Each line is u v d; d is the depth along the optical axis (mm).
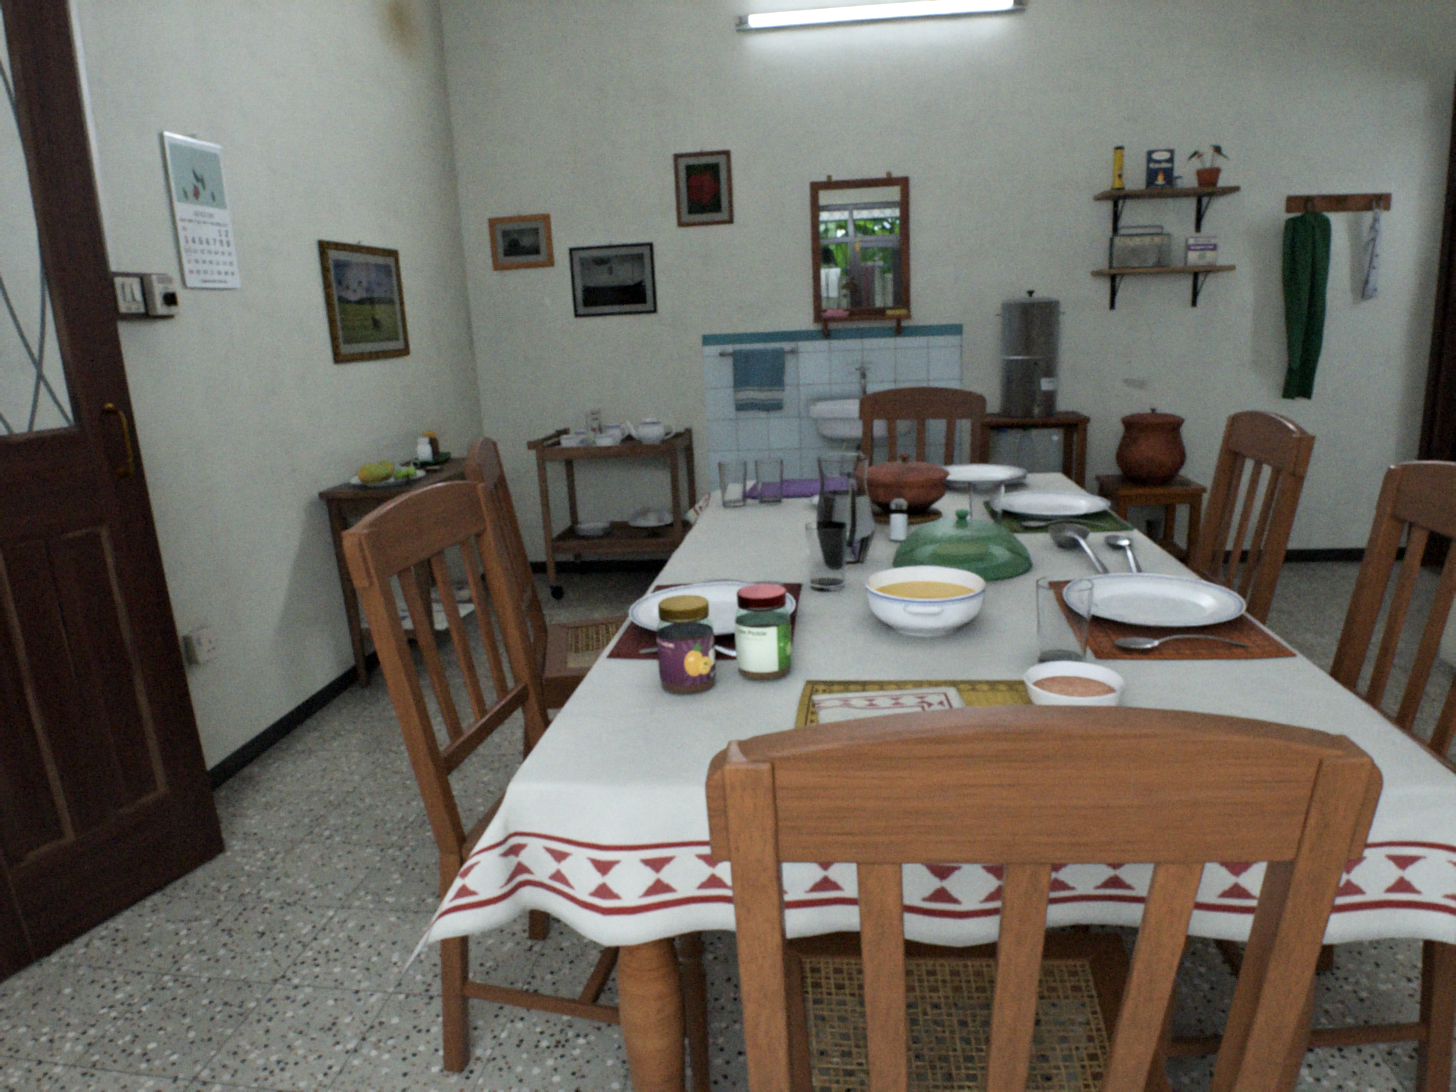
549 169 4167
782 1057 657
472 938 1863
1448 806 833
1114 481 4047
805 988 1058
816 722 1052
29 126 1697
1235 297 3967
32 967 1790
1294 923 568
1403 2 3588
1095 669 1055
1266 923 591
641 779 944
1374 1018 1505
